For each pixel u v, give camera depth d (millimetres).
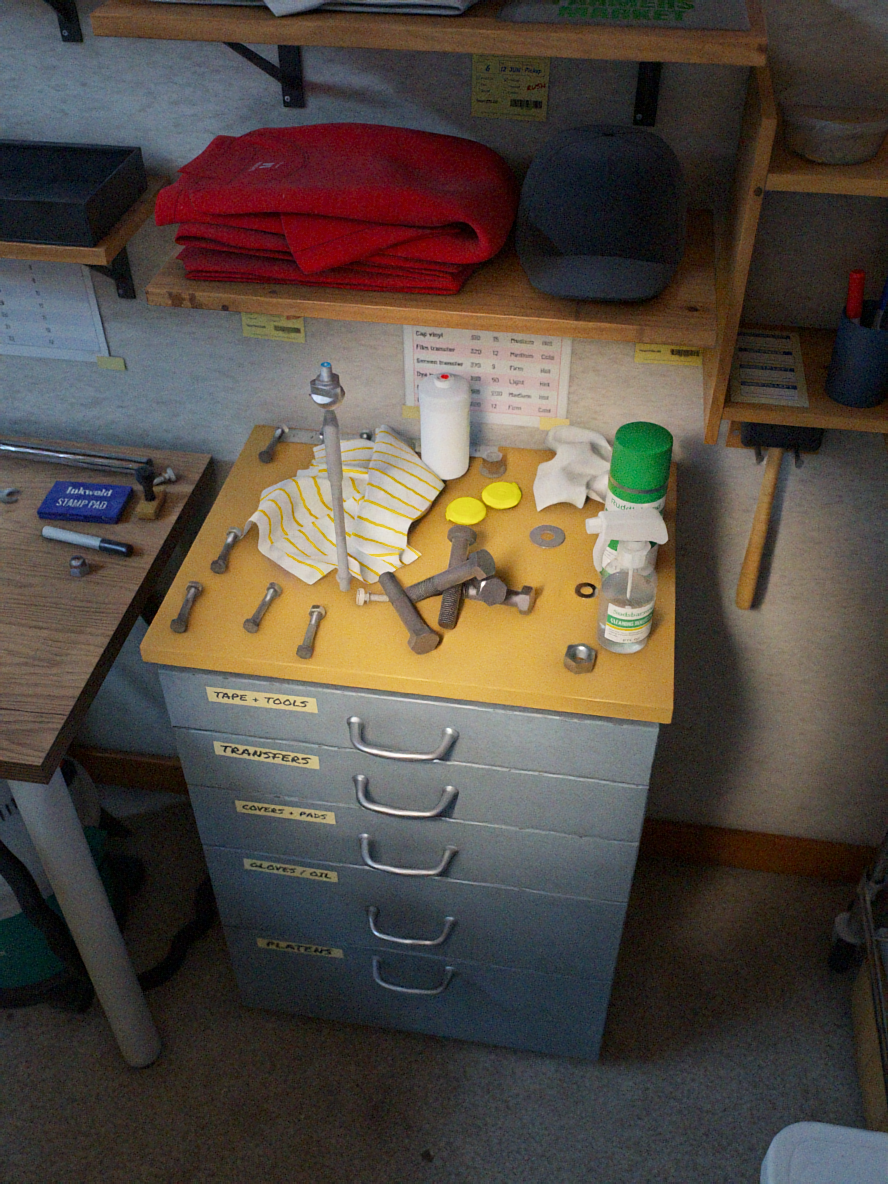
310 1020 1852
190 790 1420
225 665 1235
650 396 1461
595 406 1484
